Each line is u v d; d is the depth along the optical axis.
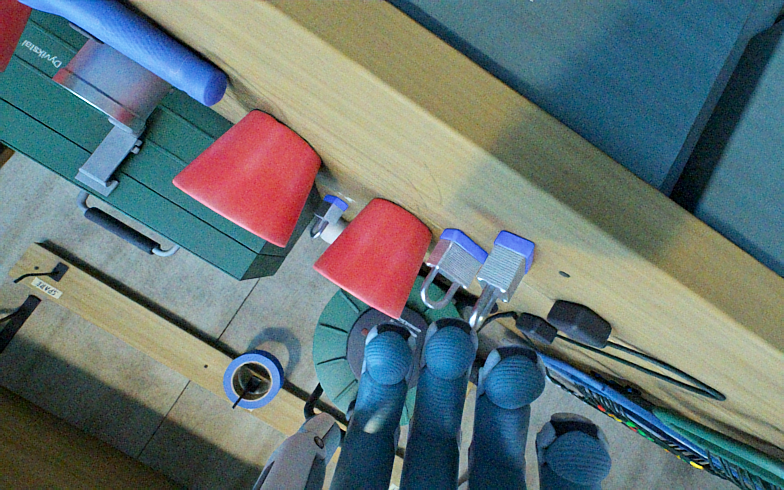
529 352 0.070
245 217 0.251
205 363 0.647
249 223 0.254
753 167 0.166
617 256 0.154
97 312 0.630
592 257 0.170
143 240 0.446
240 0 0.139
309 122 0.231
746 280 0.152
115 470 0.594
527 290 0.314
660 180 0.159
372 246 0.280
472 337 0.078
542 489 0.077
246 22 0.153
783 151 0.169
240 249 0.388
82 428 0.631
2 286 0.631
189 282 0.674
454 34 0.150
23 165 0.650
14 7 0.257
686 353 0.221
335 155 0.269
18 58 0.351
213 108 0.379
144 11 0.217
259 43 0.164
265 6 0.134
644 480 0.770
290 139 0.268
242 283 0.687
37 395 0.625
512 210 0.173
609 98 0.158
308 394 0.688
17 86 0.351
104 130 0.365
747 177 0.165
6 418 0.567
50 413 0.623
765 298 0.153
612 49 0.161
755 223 0.164
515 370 0.067
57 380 0.631
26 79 0.353
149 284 0.664
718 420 0.355
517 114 0.143
